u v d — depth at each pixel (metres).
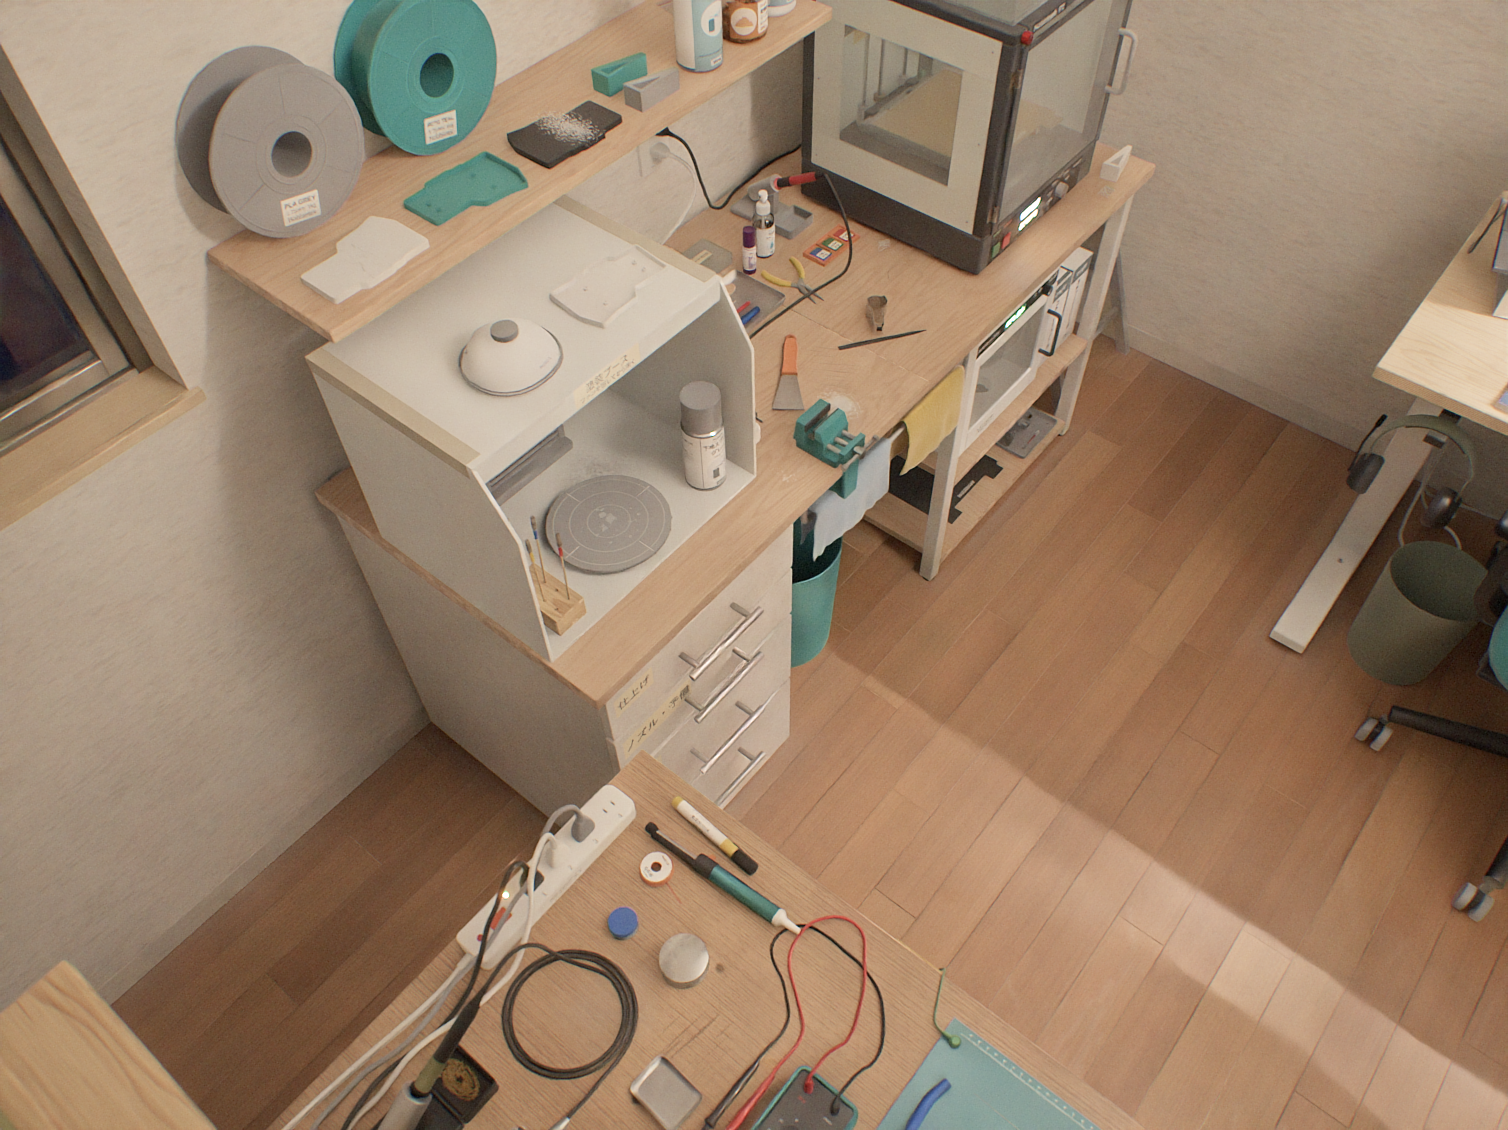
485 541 1.383
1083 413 2.799
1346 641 2.391
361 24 1.408
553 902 1.290
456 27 1.441
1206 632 2.408
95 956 1.876
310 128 1.352
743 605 1.710
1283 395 2.746
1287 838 2.128
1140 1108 1.851
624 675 1.504
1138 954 2.001
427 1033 1.211
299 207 1.393
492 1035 1.209
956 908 2.053
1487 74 2.062
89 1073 0.751
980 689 2.328
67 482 1.400
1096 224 2.085
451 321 1.417
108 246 1.315
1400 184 2.275
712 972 1.247
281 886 2.088
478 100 1.525
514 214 1.442
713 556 1.620
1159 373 2.882
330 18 1.380
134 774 1.743
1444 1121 1.835
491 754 2.093
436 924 2.043
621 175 1.928
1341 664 2.357
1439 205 2.253
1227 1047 1.906
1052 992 1.963
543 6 1.622
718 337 1.543
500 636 1.564
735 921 1.281
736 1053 1.196
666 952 1.239
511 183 1.477
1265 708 2.296
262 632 1.805
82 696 1.594
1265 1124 1.835
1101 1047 1.908
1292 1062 1.891
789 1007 1.221
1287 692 2.318
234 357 1.512
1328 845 2.119
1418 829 2.137
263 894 2.079
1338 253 2.442
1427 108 2.159
